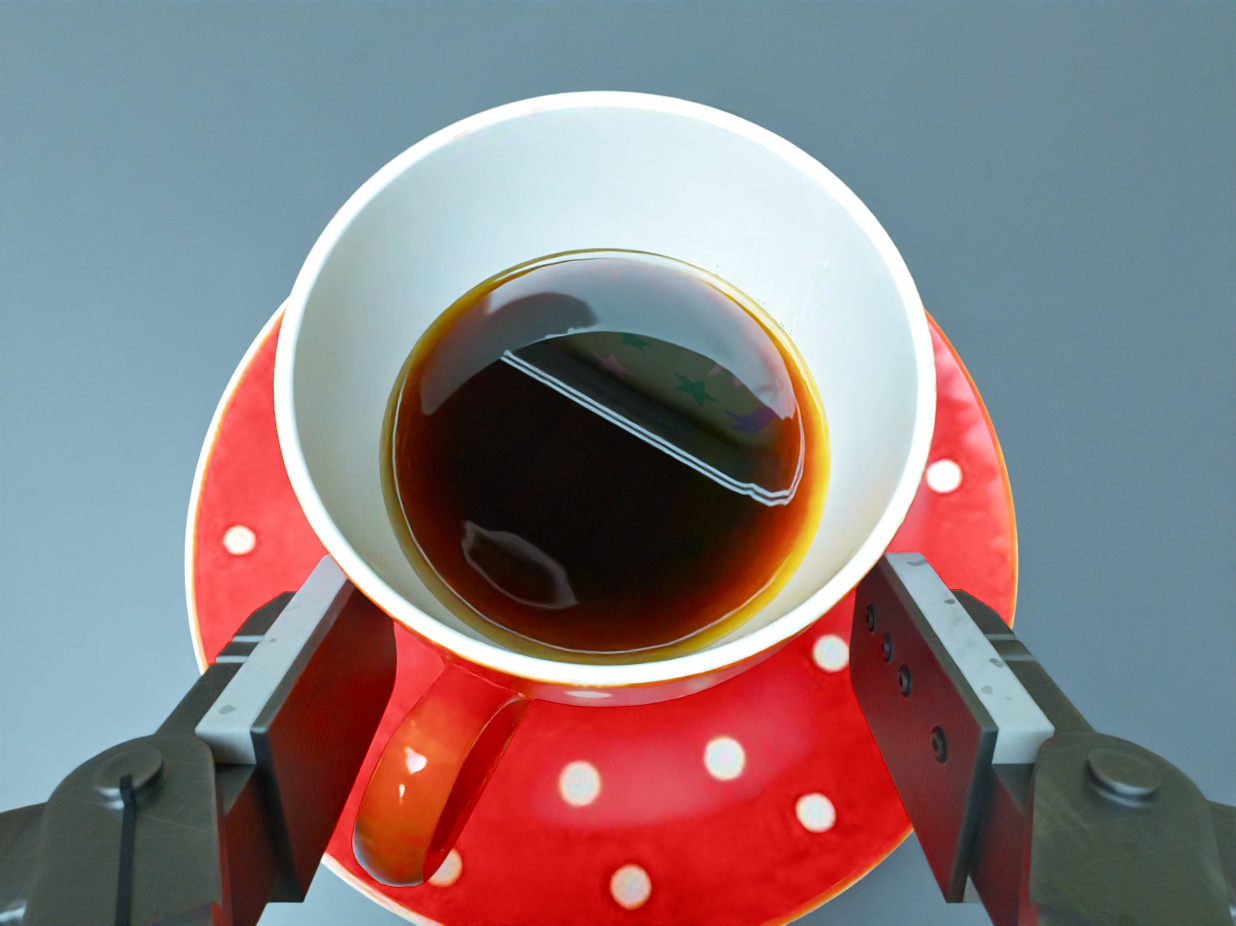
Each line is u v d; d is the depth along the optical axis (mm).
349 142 201
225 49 211
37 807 68
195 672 155
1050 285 190
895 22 219
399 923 140
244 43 212
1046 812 60
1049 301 188
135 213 192
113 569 162
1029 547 167
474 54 212
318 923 140
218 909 51
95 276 186
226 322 182
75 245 189
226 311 183
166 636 157
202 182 196
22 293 184
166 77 208
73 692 153
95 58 209
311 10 217
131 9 216
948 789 78
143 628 158
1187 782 63
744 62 213
